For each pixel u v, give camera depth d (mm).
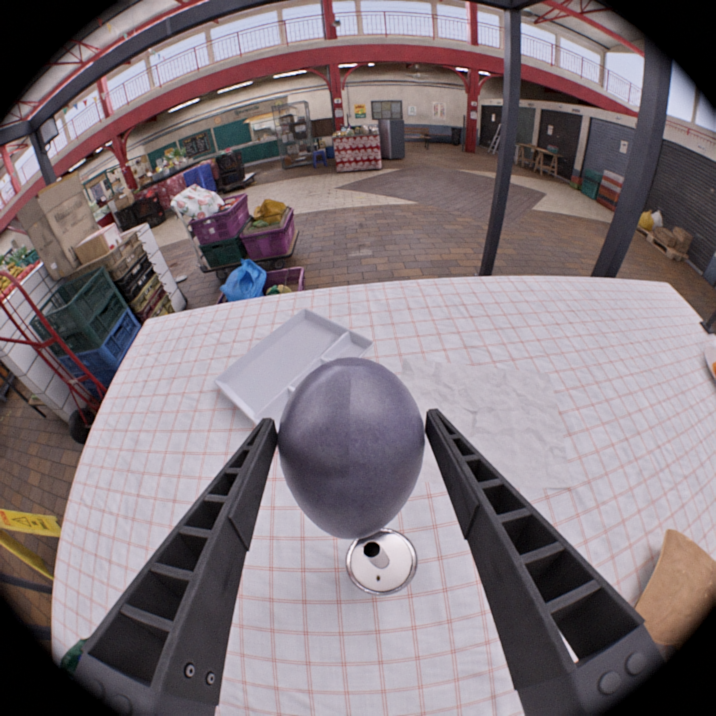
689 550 140
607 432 349
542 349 484
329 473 81
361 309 595
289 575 271
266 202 2124
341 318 579
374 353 507
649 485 268
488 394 429
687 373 389
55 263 1081
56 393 1213
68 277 1208
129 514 309
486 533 53
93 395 1489
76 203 1067
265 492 348
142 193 4325
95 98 3728
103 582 221
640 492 267
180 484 352
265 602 245
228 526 56
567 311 556
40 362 1085
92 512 299
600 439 344
